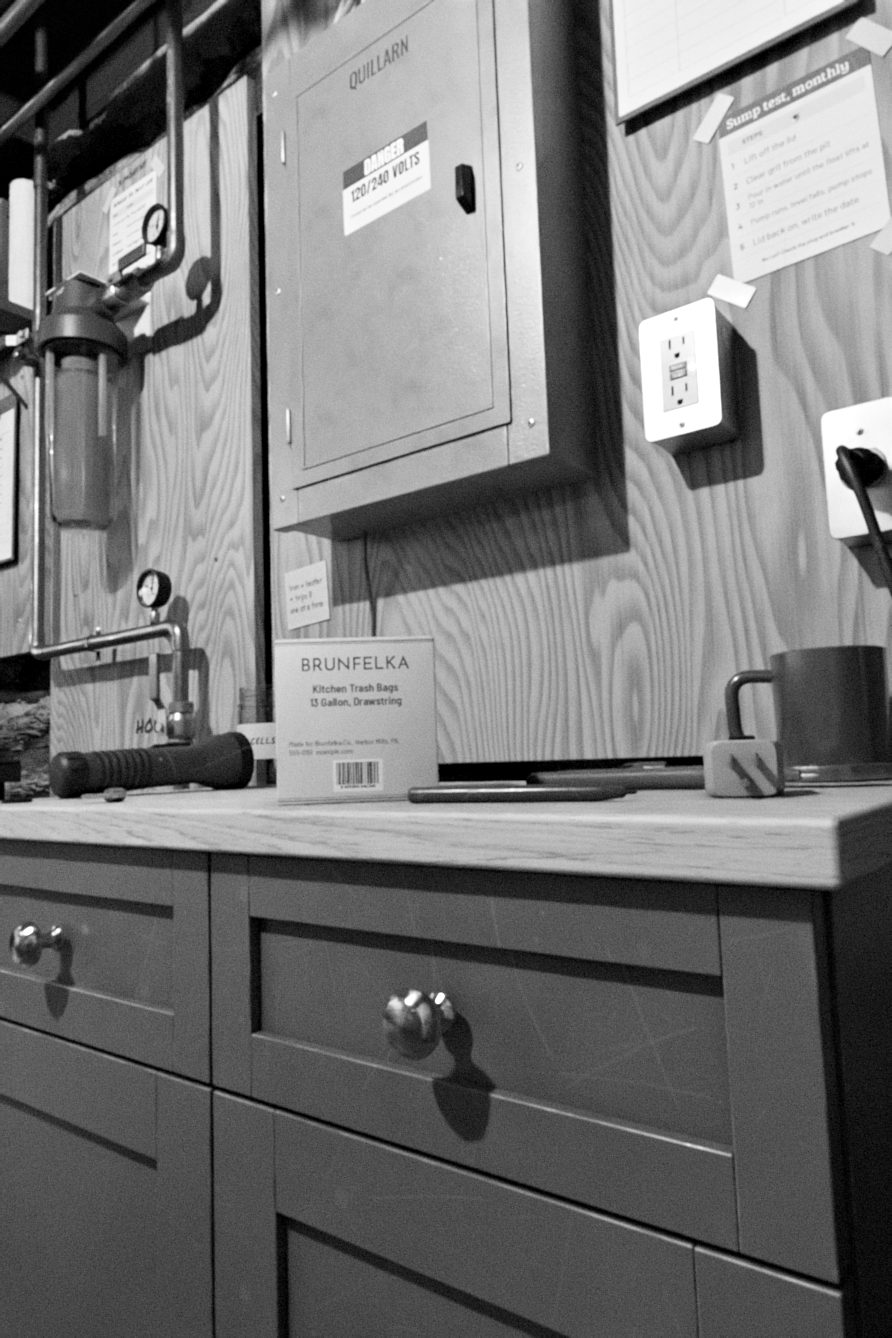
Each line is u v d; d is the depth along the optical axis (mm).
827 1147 332
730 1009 357
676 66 822
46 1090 674
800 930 342
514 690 916
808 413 747
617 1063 394
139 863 614
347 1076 484
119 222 1436
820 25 758
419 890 459
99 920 655
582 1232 392
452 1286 434
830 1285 332
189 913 577
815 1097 335
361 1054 488
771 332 770
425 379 870
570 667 876
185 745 917
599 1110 398
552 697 887
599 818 385
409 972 471
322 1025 508
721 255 802
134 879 617
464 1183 432
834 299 739
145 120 1542
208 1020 559
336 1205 484
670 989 381
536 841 403
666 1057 380
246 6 1362
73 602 1465
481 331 830
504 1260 416
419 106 894
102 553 1418
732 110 803
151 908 616
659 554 824
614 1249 382
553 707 886
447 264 861
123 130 1586
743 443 780
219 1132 547
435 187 875
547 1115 406
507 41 833
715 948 362
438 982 458
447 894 448
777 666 650
